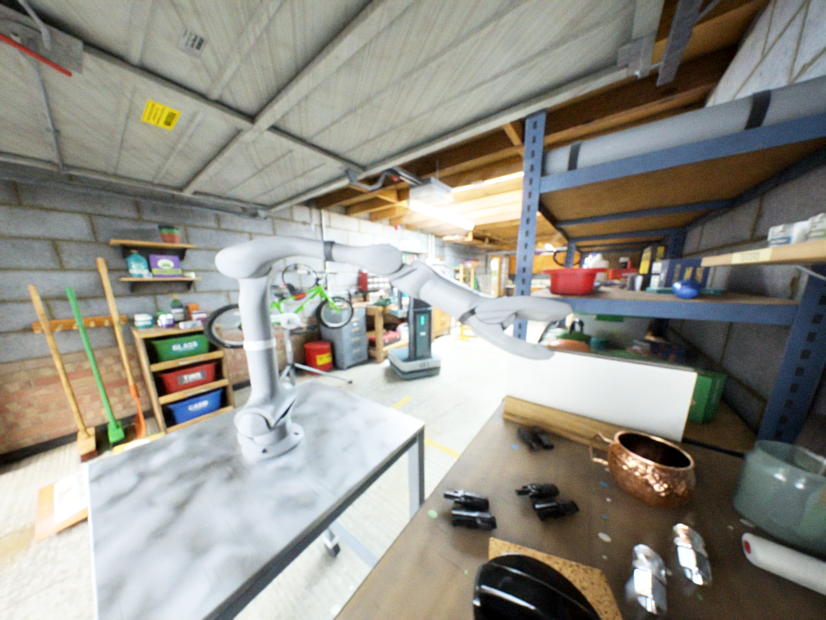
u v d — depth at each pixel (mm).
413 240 3763
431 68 714
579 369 481
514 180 2191
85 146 1093
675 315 465
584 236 1377
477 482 389
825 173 430
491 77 748
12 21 535
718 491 366
